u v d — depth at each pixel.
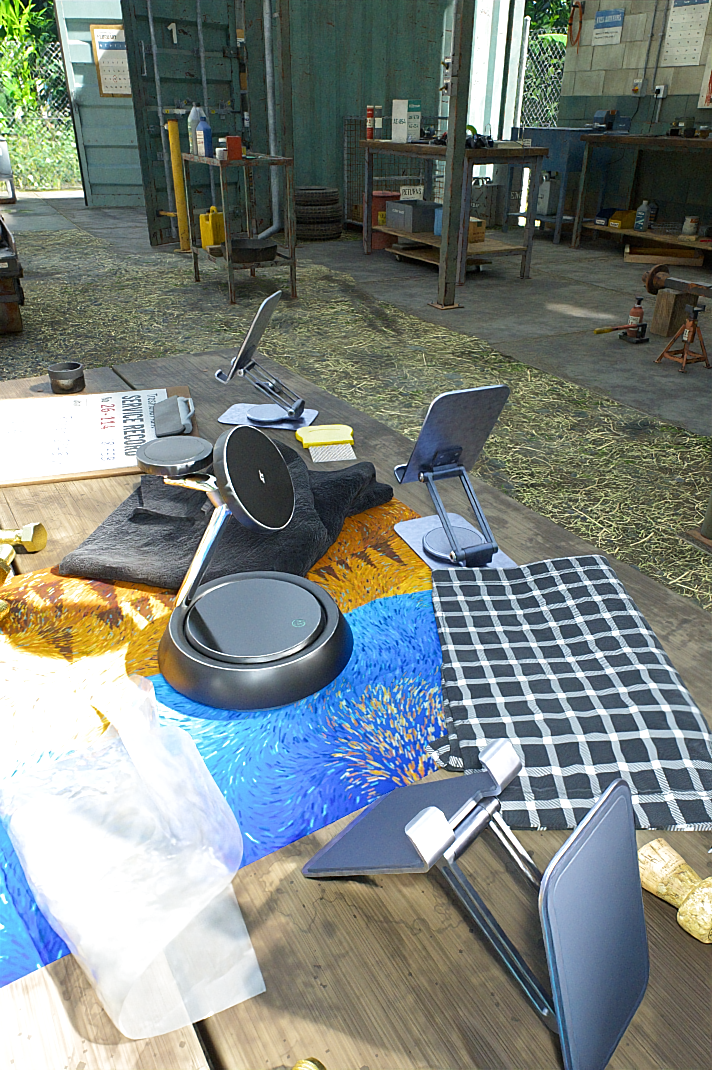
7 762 0.380
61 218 8.241
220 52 6.573
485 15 7.510
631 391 3.360
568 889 0.230
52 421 0.775
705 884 0.297
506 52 7.783
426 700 0.422
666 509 2.382
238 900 0.315
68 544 0.569
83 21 8.247
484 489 0.657
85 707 0.415
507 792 0.356
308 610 0.444
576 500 2.432
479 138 4.902
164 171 6.455
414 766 0.380
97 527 0.584
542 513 2.352
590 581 0.499
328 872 0.303
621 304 4.852
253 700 0.399
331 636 0.424
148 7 5.843
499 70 7.798
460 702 0.407
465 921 0.308
